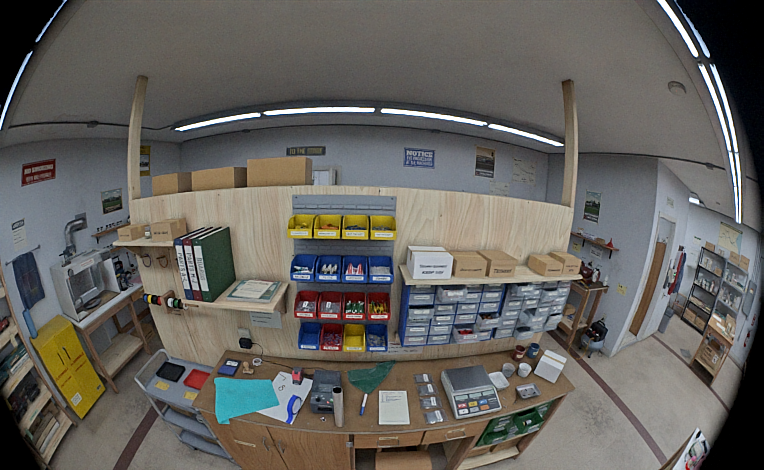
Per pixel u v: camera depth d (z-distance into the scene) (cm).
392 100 212.4
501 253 114.0
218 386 101.9
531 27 60.3
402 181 369.7
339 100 213.9
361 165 360.3
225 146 337.7
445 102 201.8
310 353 134.9
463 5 60.4
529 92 134.1
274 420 90.4
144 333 220.3
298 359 134.9
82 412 74.5
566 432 132.1
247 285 109.2
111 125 131.9
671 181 137.1
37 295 65.9
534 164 364.4
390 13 74.6
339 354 135.6
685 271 228.3
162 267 115.7
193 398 103.9
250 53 102.6
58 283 94.1
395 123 314.0
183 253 87.0
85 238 149.9
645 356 178.3
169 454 102.1
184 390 107.4
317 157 353.6
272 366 126.2
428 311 108.9
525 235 118.8
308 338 125.1
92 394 100.3
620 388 151.6
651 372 145.2
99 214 171.9
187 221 108.9
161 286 119.3
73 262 111.9
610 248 216.9
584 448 106.3
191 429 102.7
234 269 117.2
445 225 115.6
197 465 104.8
